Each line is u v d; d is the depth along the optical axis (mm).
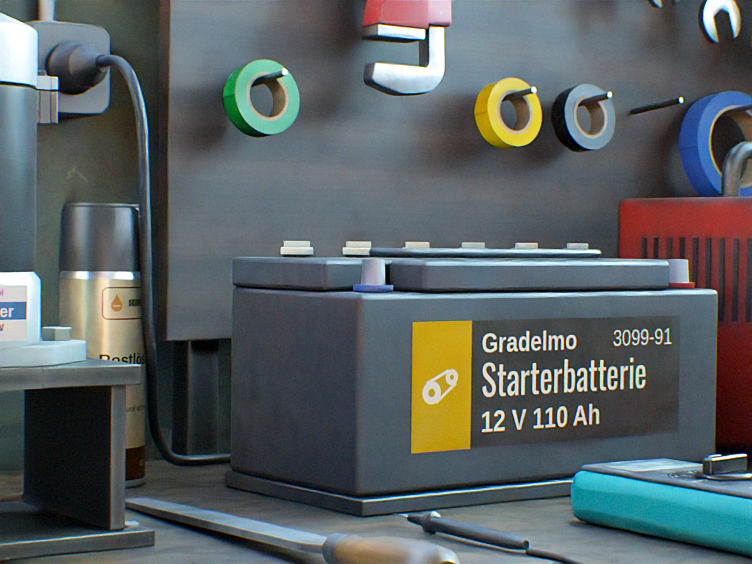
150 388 1356
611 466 1187
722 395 1529
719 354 1532
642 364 1367
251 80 1476
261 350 1306
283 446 1284
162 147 1487
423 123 1623
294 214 1549
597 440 1342
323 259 1249
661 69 1786
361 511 1209
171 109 1479
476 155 1658
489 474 1281
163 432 1565
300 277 1265
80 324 1323
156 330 1558
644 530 1140
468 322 1265
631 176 1767
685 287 1405
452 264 1256
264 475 1305
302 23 1548
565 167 1719
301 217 1553
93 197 1521
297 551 1077
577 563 1029
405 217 1615
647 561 1056
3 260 1041
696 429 1405
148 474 1413
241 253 1520
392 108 1604
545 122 1703
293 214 1548
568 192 1722
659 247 1592
